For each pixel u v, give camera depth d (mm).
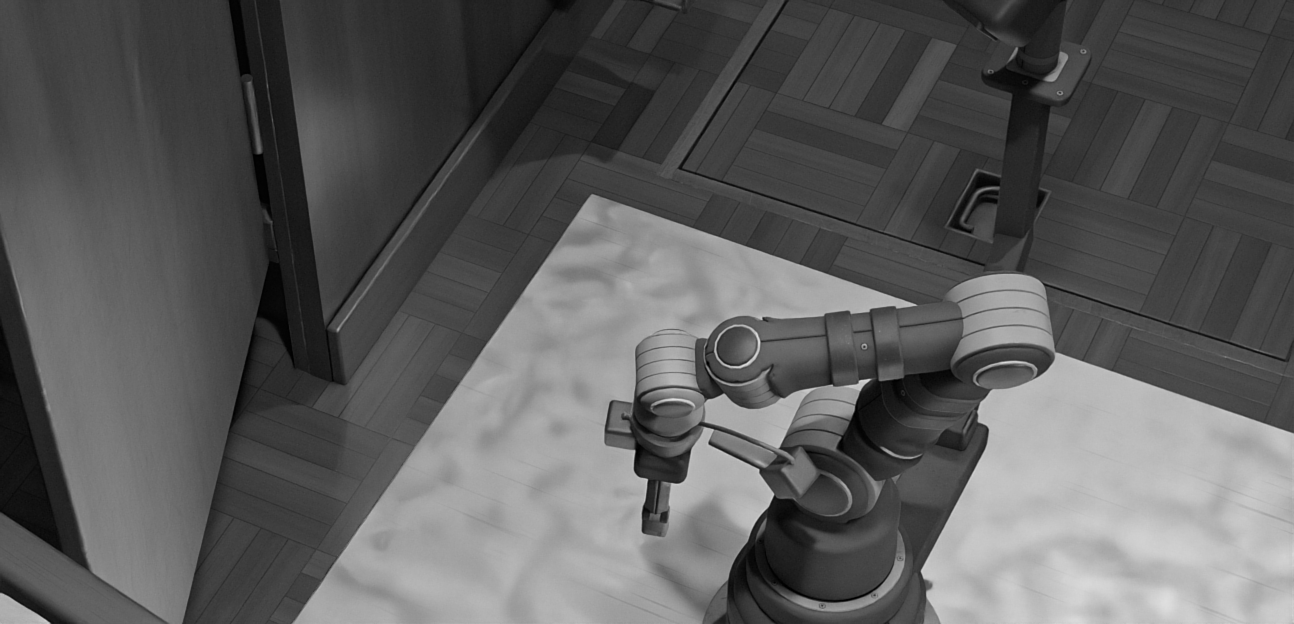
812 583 1756
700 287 2163
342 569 1999
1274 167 2235
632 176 2275
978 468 2024
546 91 2337
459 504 2033
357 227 2091
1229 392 2080
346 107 2001
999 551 1972
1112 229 2200
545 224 2244
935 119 2297
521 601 1970
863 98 2319
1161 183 2231
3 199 1350
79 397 1515
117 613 1303
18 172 1373
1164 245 2185
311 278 2058
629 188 2266
